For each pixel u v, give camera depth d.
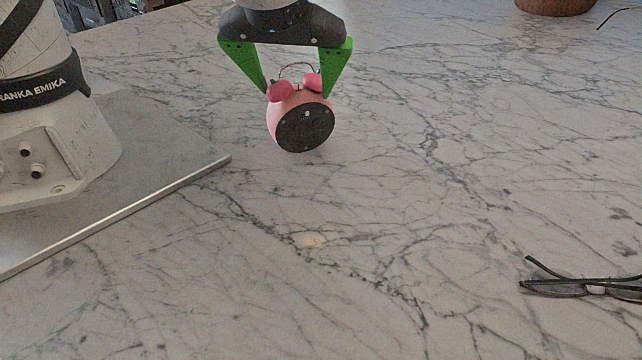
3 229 0.514
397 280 0.441
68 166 0.550
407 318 0.407
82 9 3.055
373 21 1.028
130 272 0.468
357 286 0.438
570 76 0.762
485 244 0.472
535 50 0.853
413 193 0.543
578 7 0.960
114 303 0.438
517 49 0.861
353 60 0.862
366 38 0.948
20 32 0.477
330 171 0.587
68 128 0.541
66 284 0.460
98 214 0.526
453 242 0.477
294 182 0.573
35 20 0.486
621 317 0.396
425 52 0.874
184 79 0.836
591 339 0.381
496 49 0.867
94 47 0.993
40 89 0.508
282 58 0.888
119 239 0.508
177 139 0.648
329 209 0.529
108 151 0.599
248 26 0.466
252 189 0.566
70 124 0.543
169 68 0.880
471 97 0.723
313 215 0.522
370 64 0.844
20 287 0.460
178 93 0.791
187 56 0.923
